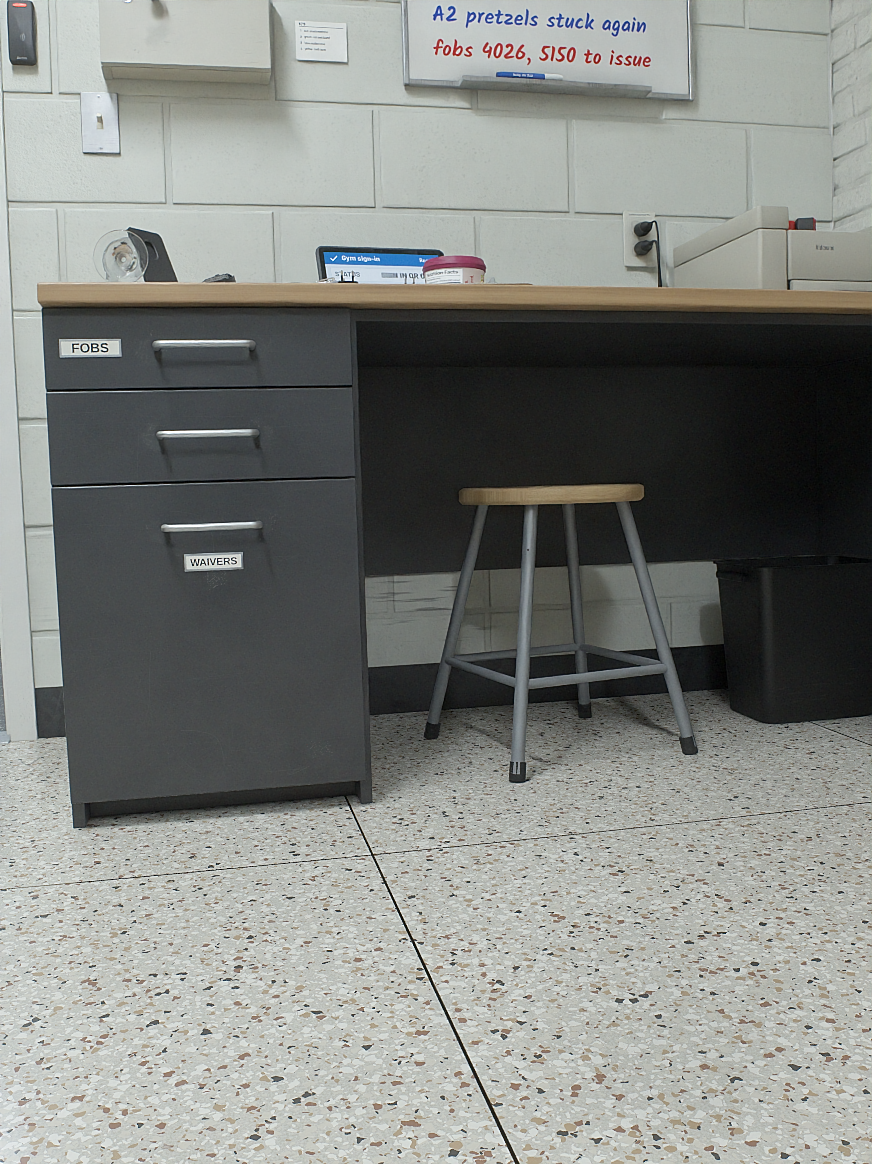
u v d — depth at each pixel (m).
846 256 1.884
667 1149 0.737
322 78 2.068
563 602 2.263
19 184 1.969
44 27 1.954
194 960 1.065
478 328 1.626
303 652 1.524
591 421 2.231
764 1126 0.759
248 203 2.060
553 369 2.204
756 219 1.850
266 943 1.102
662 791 1.599
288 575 1.510
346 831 1.457
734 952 1.047
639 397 2.249
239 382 1.474
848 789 1.575
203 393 1.465
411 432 2.153
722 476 2.303
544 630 2.258
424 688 2.212
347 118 2.085
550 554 2.236
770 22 2.253
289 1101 0.812
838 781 1.618
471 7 2.101
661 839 1.386
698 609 2.329
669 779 1.661
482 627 2.229
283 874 1.300
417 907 1.187
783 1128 0.756
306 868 1.319
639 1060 0.855
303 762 1.537
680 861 1.304
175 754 1.497
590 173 2.197
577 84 2.120
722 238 1.974
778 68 2.266
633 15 2.171
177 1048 0.894
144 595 1.471
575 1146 0.745
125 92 1.995
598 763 1.769
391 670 2.194
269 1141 0.761
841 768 1.689
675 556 2.296
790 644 1.979
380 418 2.138
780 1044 0.871
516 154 2.161
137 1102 0.813
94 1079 0.847
